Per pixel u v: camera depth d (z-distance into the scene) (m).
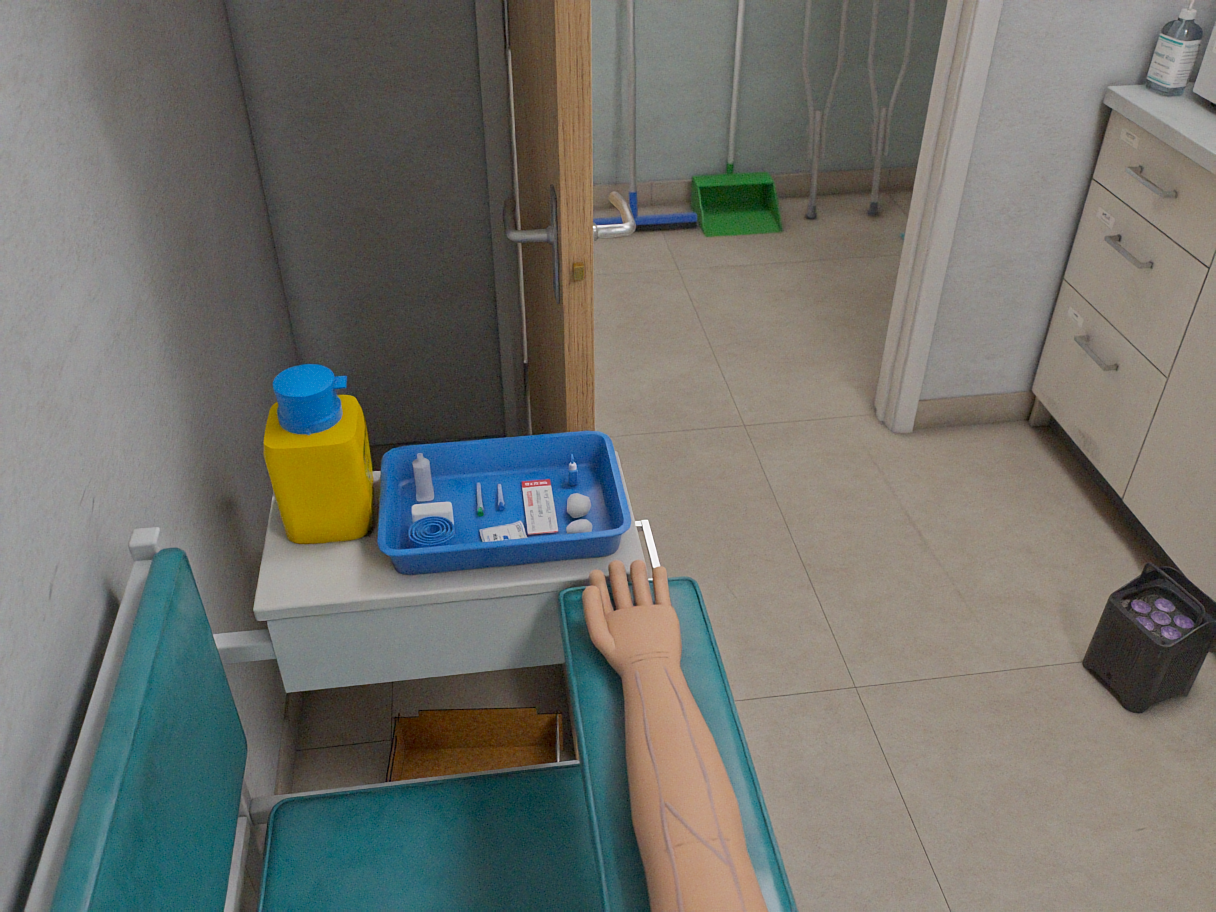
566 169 1.249
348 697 2.066
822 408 2.856
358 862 1.229
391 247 2.274
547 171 1.420
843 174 3.941
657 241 3.672
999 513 2.505
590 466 1.332
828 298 3.344
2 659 0.861
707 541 2.428
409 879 1.212
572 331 1.382
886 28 3.645
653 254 3.592
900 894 1.736
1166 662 1.950
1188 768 1.931
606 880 0.891
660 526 2.470
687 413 2.838
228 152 1.862
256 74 2.025
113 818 0.802
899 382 2.683
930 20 3.650
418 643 1.206
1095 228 2.392
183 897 0.939
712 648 1.100
